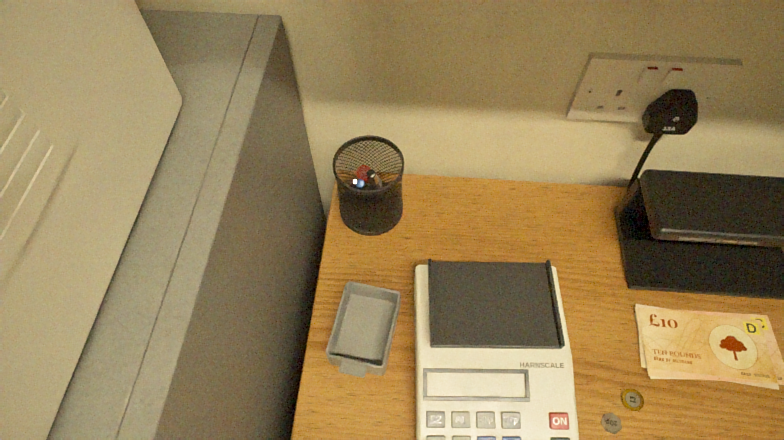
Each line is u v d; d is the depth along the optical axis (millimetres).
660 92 530
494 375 495
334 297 588
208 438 370
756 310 574
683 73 507
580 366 543
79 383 303
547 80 541
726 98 541
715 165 635
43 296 269
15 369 253
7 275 241
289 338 608
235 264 402
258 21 479
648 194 550
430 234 631
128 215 344
